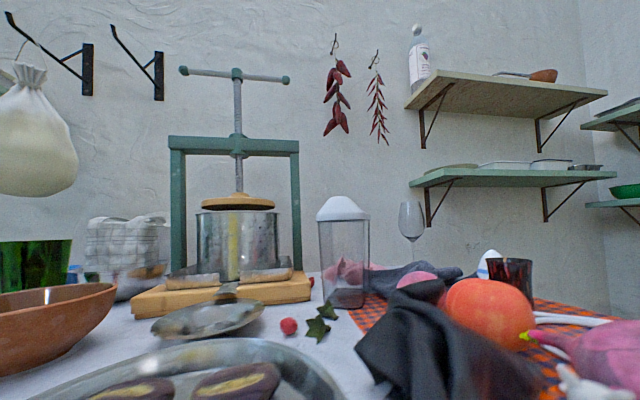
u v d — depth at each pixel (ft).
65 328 0.793
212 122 2.380
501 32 3.258
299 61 2.615
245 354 0.733
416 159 2.849
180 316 1.055
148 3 2.324
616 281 3.301
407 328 0.633
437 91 2.508
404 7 2.950
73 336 0.834
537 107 2.950
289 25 2.617
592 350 0.479
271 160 2.481
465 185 2.813
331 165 2.617
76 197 2.097
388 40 2.871
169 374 0.688
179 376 0.694
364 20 2.819
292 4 2.640
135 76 2.258
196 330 1.037
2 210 1.981
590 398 0.368
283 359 0.680
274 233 1.693
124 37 2.260
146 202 2.210
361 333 0.956
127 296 1.565
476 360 0.485
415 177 2.830
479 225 2.980
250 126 2.457
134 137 2.224
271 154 1.883
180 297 1.245
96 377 0.600
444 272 1.512
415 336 0.518
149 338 0.992
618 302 3.288
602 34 3.362
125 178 2.186
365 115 2.743
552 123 3.351
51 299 1.043
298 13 2.648
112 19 2.248
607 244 3.380
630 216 2.858
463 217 2.937
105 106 2.189
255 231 1.541
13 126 1.470
